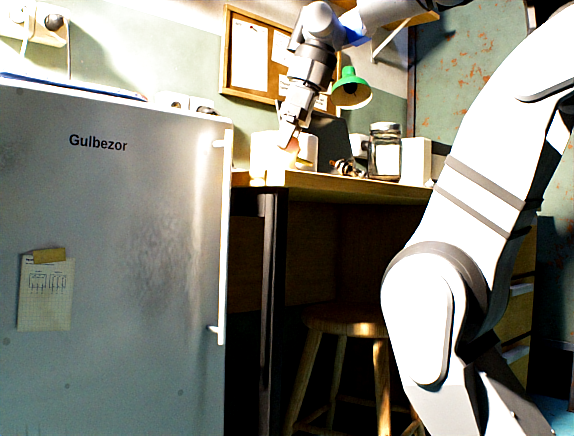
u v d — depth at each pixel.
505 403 0.596
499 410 0.593
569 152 1.815
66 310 0.680
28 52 1.148
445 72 2.189
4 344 0.622
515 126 0.568
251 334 1.677
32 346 0.648
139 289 0.765
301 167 1.148
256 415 1.699
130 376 0.754
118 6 1.310
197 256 0.840
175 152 0.805
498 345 0.712
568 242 1.811
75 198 0.691
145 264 0.772
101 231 0.720
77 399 0.693
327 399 1.417
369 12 0.977
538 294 1.883
